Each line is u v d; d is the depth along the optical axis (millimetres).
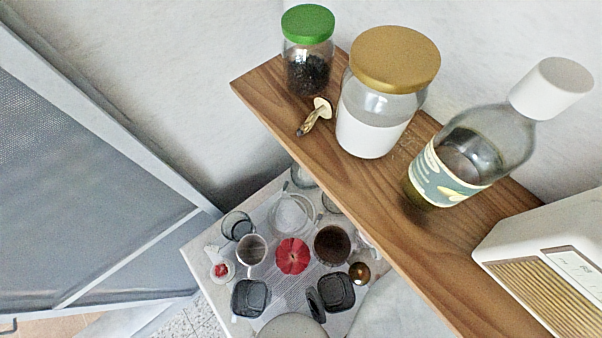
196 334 1356
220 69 508
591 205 174
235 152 757
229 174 826
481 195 307
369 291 639
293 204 763
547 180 283
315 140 350
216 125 618
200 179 739
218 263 651
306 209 749
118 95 413
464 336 243
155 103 467
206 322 1380
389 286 626
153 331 1366
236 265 688
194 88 500
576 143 239
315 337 483
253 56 539
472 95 295
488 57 257
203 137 619
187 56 443
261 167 941
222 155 724
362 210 303
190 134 583
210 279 675
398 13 309
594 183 247
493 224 291
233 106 609
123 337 1354
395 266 279
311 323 511
